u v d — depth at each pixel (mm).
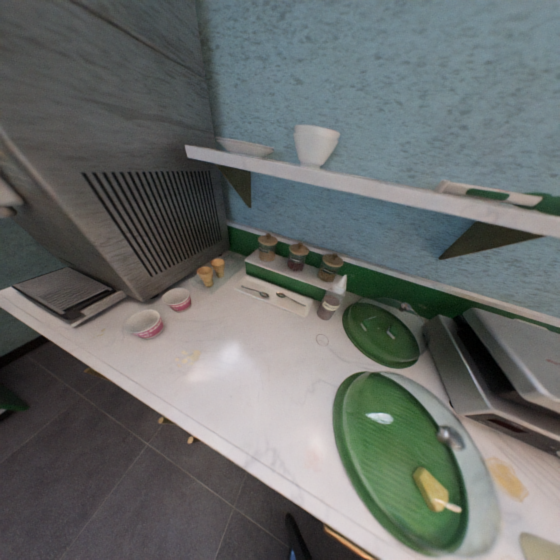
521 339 347
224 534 671
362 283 639
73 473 733
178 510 698
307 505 250
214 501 729
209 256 654
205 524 682
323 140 318
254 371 390
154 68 311
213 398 338
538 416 313
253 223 677
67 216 279
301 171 320
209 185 529
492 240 349
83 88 246
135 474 755
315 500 255
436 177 387
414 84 318
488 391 338
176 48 330
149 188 373
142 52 289
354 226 530
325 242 606
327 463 288
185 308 488
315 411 346
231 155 352
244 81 409
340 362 440
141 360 374
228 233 745
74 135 253
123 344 395
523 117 296
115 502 692
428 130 347
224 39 376
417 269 541
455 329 470
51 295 409
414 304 609
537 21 243
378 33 298
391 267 570
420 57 297
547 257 402
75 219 286
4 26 184
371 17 291
